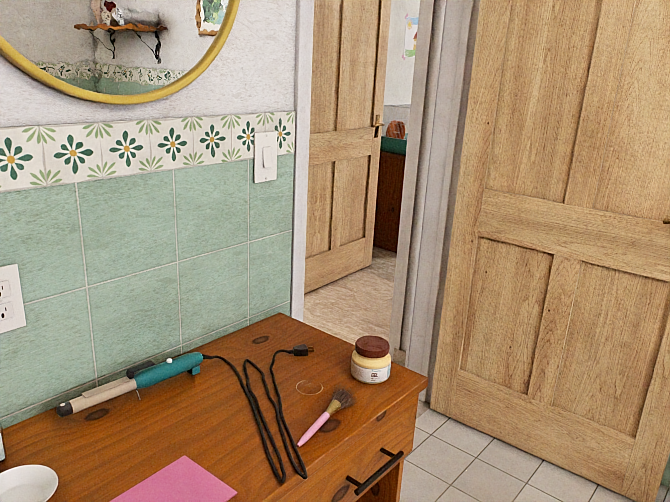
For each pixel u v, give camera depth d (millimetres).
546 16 1800
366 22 3389
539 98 1872
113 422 1025
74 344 1060
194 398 1108
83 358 1082
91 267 1047
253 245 1360
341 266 3793
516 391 2176
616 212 1807
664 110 1661
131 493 860
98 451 950
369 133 3674
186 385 1149
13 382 988
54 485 843
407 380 1209
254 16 1201
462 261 2175
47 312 1004
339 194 3575
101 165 1011
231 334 1365
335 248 3685
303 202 1453
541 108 1875
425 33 2267
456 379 2319
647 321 1826
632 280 1825
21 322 966
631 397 1914
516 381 2168
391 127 4280
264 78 1265
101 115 998
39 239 960
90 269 1047
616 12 1667
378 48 3529
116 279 1094
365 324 3192
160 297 1186
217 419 1049
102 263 1063
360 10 3317
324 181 3442
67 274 1015
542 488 2022
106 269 1072
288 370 1223
